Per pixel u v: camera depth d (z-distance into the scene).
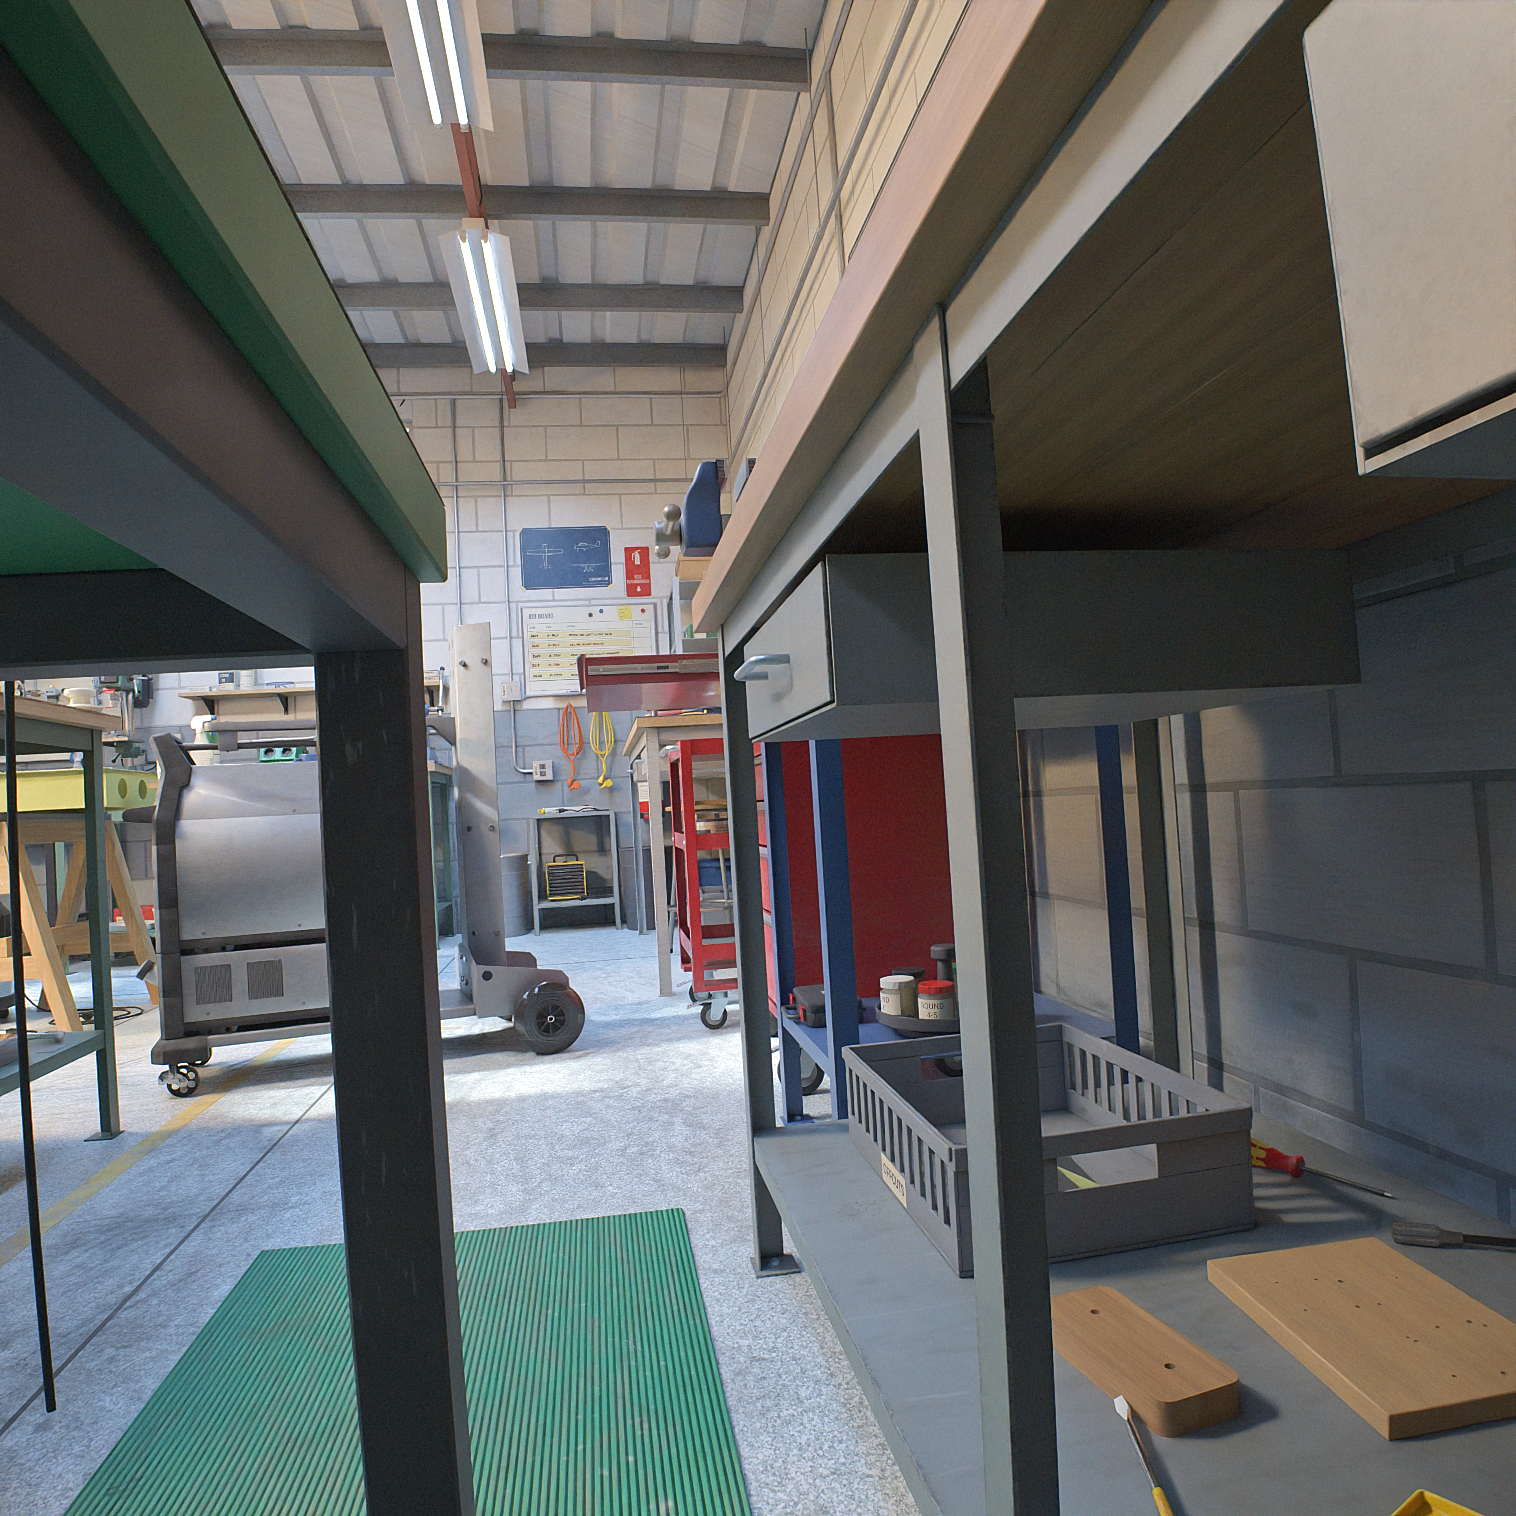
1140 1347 0.713
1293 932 1.259
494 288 4.098
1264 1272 0.820
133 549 0.225
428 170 3.927
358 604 0.306
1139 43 0.305
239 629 0.375
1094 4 0.297
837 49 3.092
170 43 0.146
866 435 0.634
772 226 4.254
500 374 5.658
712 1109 2.052
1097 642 0.839
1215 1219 0.935
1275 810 1.284
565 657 5.621
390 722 0.381
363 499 0.312
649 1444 0.945
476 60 2.814
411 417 5.567
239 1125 2.086
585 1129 1.965
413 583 0.402
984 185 0.393
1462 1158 1.005
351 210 4.003
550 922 5.545
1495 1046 0.961
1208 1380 0.664
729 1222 1.482
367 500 0.313
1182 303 0.500
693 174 4.085
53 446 0.162
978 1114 0.491
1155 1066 1.106
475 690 2.735
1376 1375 0.659
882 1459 0.911
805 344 3.769
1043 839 1.979
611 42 3.303
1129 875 1.659
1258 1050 1.339
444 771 5.177
